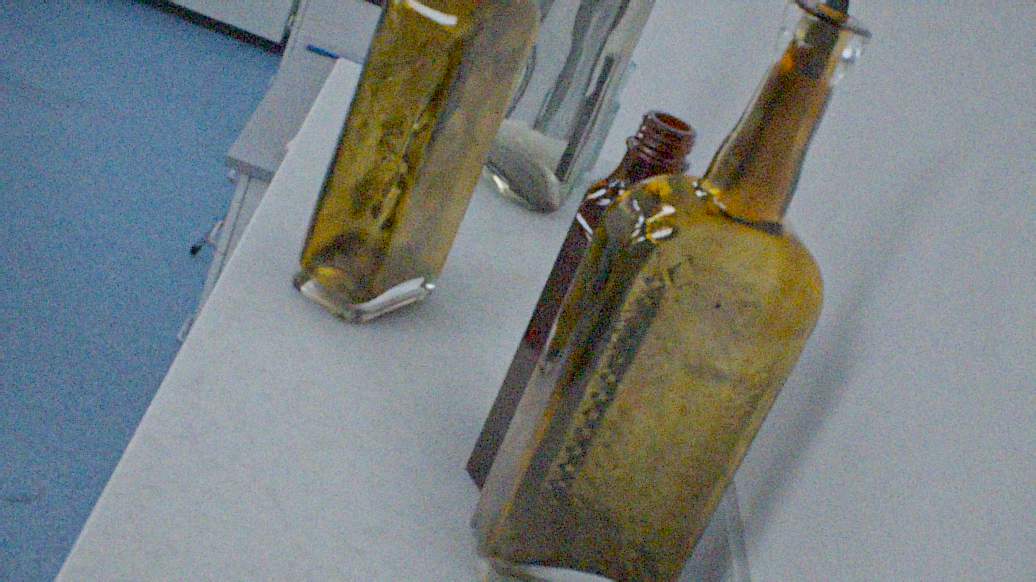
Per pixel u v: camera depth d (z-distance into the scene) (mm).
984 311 411
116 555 451
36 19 5363
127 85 5155
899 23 579
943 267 450
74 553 445
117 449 3357
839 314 527
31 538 2998
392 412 583
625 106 1214
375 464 547
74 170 4455
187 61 5559
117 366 3643
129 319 3850
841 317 524
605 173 923
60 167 4438
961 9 516
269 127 2940
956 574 372
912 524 408
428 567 505
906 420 437
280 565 476
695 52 990
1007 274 405
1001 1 482
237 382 560
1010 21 468
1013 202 418
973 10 504
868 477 449
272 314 614
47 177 4353
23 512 3056
